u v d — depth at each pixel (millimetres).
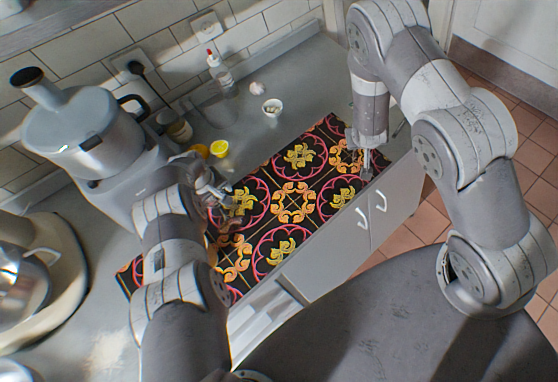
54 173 1032
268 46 1339
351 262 1483
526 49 2148
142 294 415
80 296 877
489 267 382
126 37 967
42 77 738
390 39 390
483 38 2323
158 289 415
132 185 871
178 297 407
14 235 896
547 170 2120
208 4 1079
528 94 2353
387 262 532
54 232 955
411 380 447
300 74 1338
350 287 511
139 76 1043
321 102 1258
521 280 382
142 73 1018
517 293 386
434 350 466
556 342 1612
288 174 1092
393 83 395
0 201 981
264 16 1252
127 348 832
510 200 372
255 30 1260
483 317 468
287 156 1129
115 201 858
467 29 2369
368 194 1125
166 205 515
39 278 796
